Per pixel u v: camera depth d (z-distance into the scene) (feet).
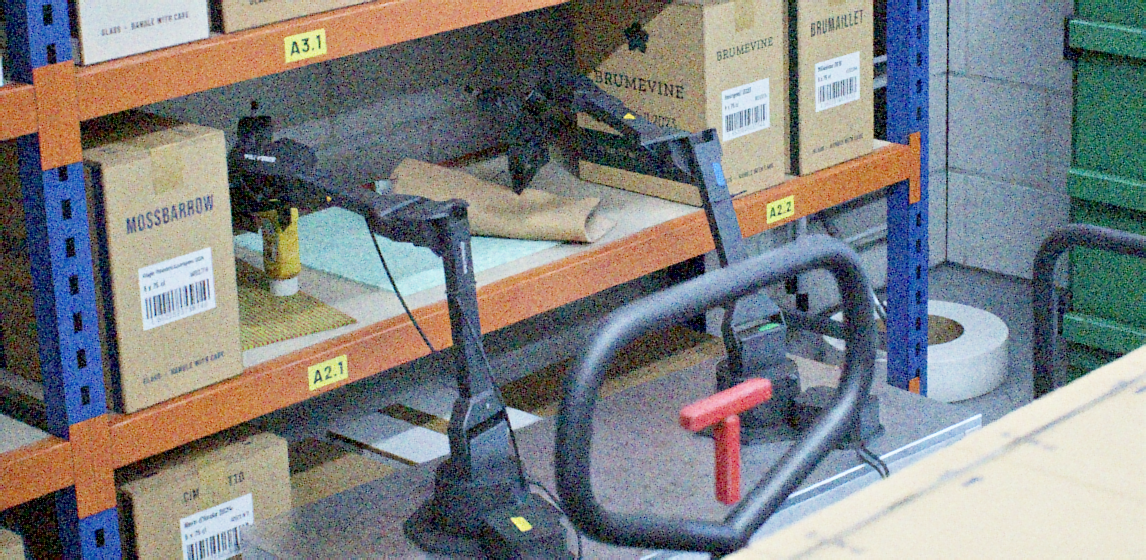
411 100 14.314
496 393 10.585
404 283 12.235
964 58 18.199
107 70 10.162
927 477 4.948
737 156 13.480
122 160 10.371
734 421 5.983
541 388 14.668
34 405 10.881
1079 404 5.310
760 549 4.644
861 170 14.214
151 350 10.654
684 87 13.278
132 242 10.478
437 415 13.175
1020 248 18.241
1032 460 5.018
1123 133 14.726
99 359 10.402
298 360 11.242
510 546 10.430
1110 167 14.845
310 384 11.307
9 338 11.095
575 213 12.819
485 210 12.910
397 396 14.642
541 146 12.916
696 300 5.773
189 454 11.162
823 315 17.654
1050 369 9.445
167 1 10.435
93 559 10.558
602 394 14.549
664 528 5.836
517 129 12.992
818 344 17.073
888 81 14.541
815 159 14.005
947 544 4.637
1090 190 14.855
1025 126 17.956
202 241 10.769
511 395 14.571
